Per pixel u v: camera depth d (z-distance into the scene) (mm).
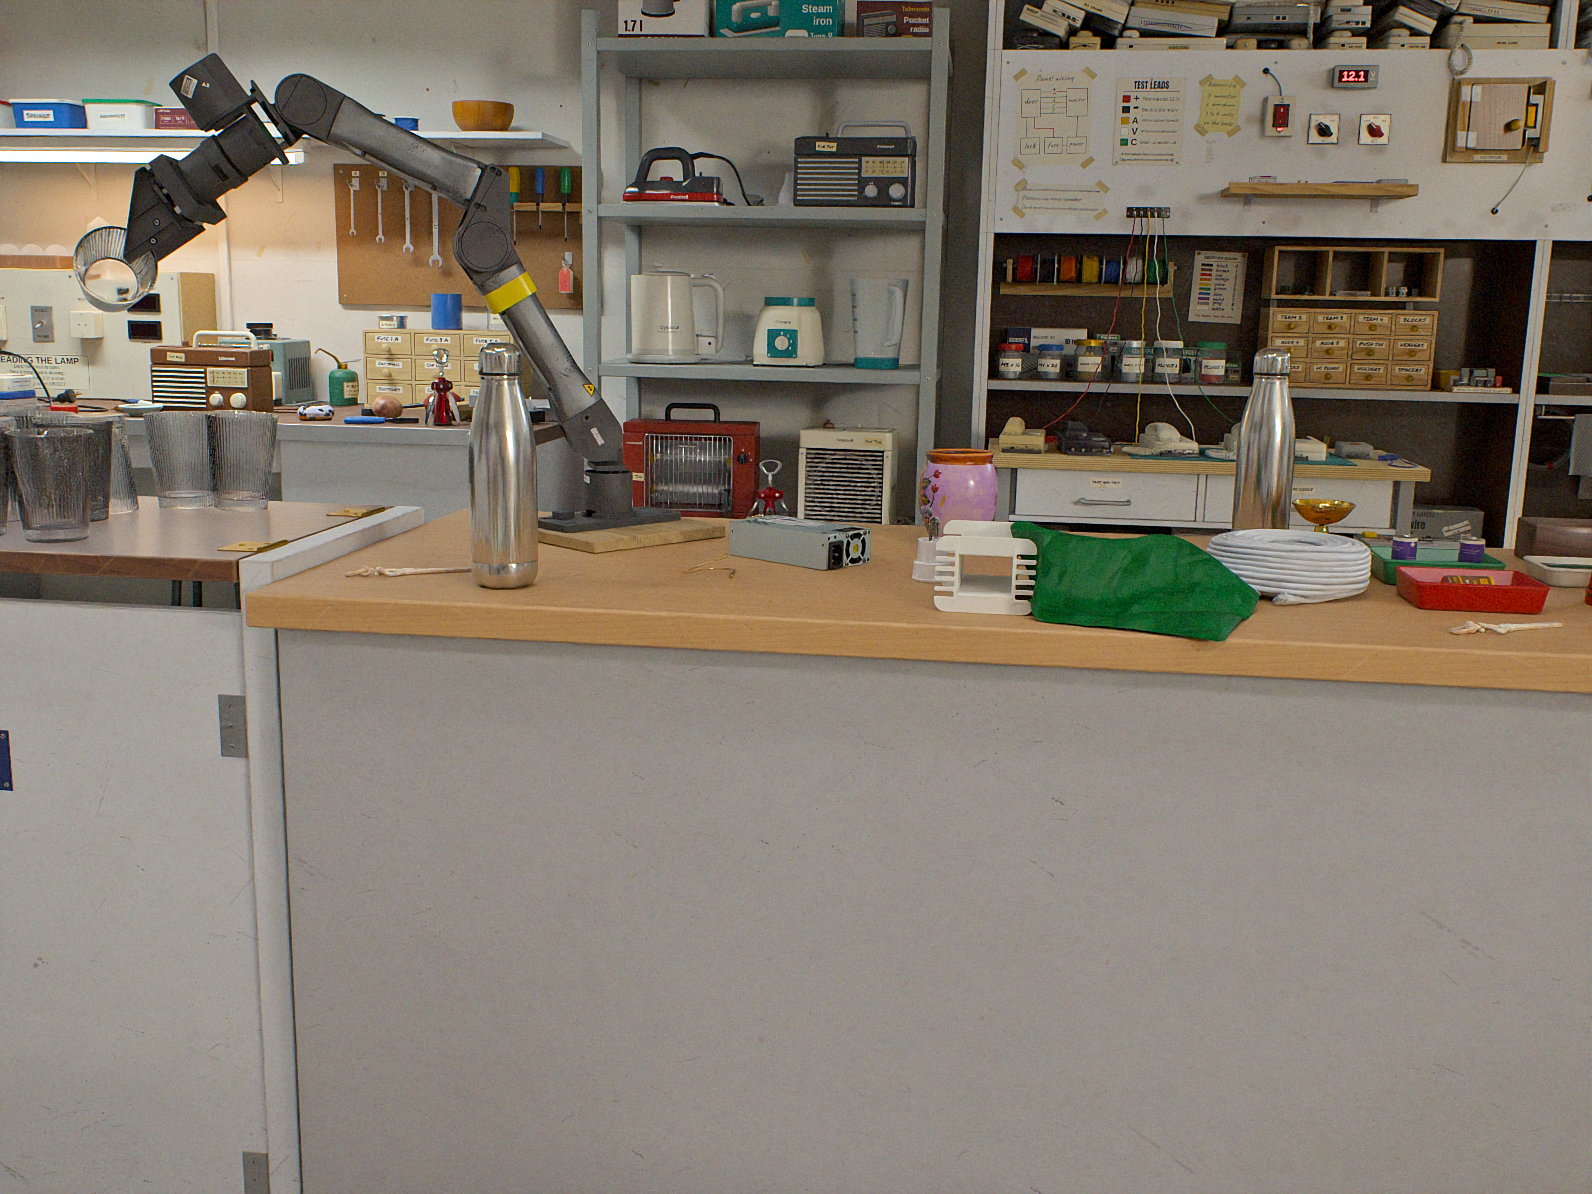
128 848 1714
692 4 3555
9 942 1757
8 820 1728
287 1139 1743
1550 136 3411
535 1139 1656
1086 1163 1576
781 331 3560
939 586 1520
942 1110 1586
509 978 1624
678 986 1600
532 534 1592
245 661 1640
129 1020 1755
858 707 1518
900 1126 1596
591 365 3572
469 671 1565
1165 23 3488
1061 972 1541
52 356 4043
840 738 1526
